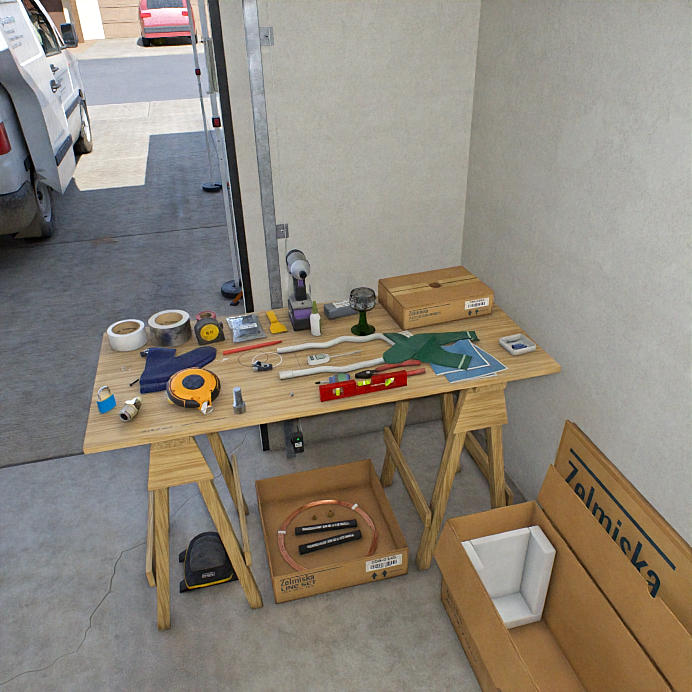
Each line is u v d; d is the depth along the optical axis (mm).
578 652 1661
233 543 1744
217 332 1777
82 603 1943
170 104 10169
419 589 1951
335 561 2048
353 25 1829
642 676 1391
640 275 1365
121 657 1782
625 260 1407
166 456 1525
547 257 1728
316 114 1931
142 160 6919
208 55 1856
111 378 1644
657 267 1310
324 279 2224
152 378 1598
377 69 1908
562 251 1650
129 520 2240
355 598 1929
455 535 1689
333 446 2563
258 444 2589
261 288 2182
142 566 2060
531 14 1628
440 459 2474
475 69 1981
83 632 1855
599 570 1528
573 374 1687
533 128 1700
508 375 1600
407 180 2113
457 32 1911
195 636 1833
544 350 1819
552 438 1850
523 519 1815
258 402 1530
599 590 1640
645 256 1341
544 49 1594
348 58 1872
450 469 1809
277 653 1778
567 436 1717
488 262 2096
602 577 1517
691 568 1309
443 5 1862
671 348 1305
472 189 2133
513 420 2088
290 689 1687
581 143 1501
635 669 1414
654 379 1371
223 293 3804
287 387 1583
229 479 2142
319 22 1803
